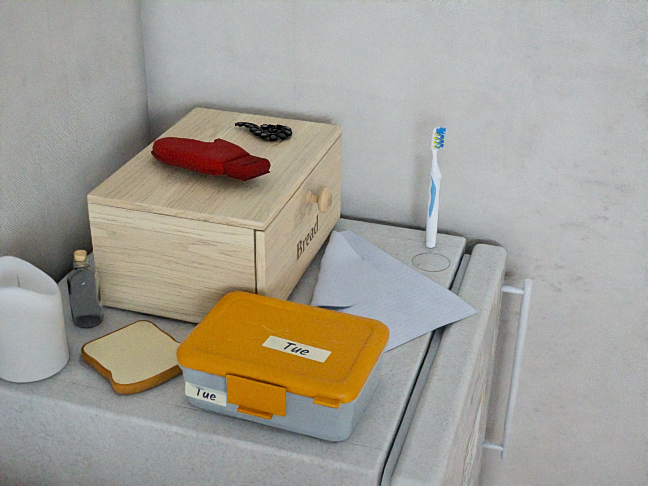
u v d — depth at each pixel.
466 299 1.287
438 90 1.373
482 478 1.675
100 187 1.189
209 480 1.056
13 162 1.196
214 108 1.497
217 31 1.435
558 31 1.284
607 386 1.514
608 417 1.539
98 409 1.063
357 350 1.042
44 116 1.247
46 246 1.301
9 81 1.162
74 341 1.178
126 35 1.426
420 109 1.394
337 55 1.395
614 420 1.539
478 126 1.380
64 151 1.308
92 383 1.104
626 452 1.560
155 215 1.152
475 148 1.397
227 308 1.114
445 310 1.253
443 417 1.065
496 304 1.368
